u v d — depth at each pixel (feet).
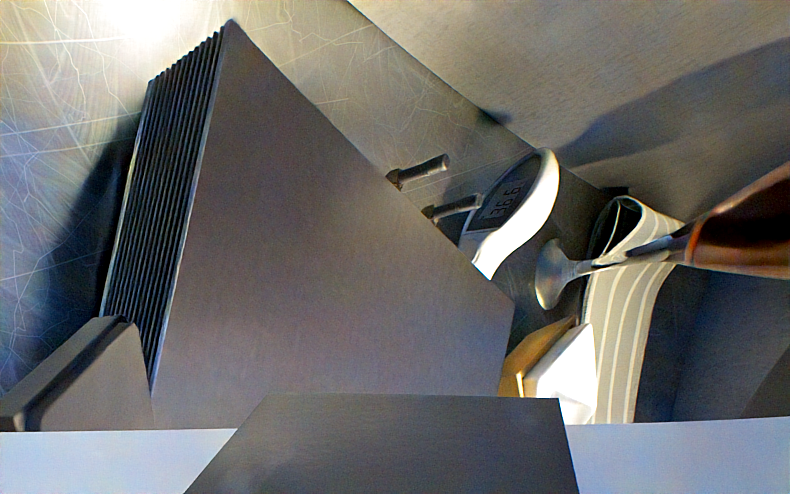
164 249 0.830
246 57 0.831
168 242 0.832
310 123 0.923
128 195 0.933
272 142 0.878
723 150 1.964
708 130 1.843
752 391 2.789
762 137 1.946
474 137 1.596
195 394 0.834
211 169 0.813
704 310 2.879
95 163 0.925
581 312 2.123
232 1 1.059
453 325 1.246
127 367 0.325
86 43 0.898
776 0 1.469
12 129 0.841
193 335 0.822
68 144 0.895
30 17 0.844
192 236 0.804
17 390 0.261
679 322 2.730
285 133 0.892
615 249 2.083
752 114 1.822
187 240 0.799
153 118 0.919
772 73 1.682
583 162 1.888
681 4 1.397
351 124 1.290
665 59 1.529
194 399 0.834
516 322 1.867
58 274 0.905
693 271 2.699
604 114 1.671
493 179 1.682
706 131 1.846
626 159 1.906
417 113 1.431
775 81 1.714
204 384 0.843
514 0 1.279
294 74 1.170
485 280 1.310
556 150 1.805
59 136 0.885
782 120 1.887
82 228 0.922
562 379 1.878
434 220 1.212
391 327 1.110
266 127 0.867
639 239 2.118
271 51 1.127
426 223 1.147
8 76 0.831
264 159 0.871
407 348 1.149
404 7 1.254
